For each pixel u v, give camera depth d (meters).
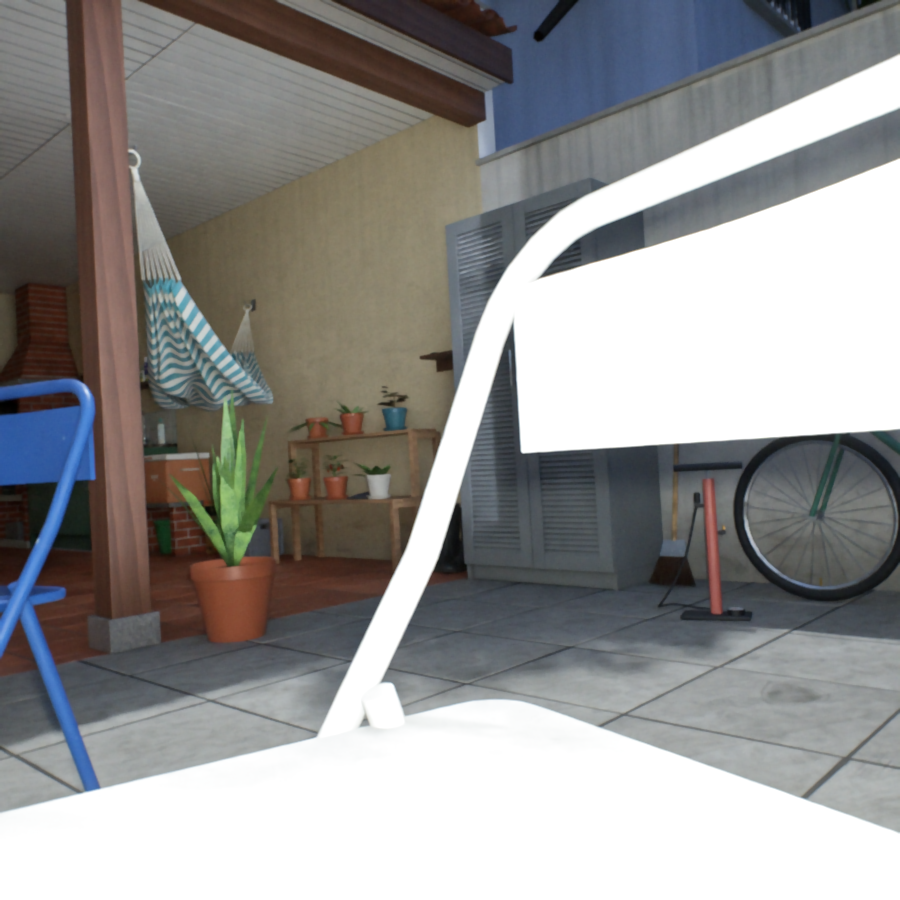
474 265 4.159
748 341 0.449
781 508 3.563
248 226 6.318
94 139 2.991
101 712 2.189
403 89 4.212
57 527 1.220
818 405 0.413
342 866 0.332
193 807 0.399
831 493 3.419
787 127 0.413
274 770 0.442
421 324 5.052
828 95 0.394
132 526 3.015
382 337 5.300
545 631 2.883
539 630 2.905
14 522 8.644
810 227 0.413
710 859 0.320
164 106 4.603
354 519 5.538
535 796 0.389
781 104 3.520
